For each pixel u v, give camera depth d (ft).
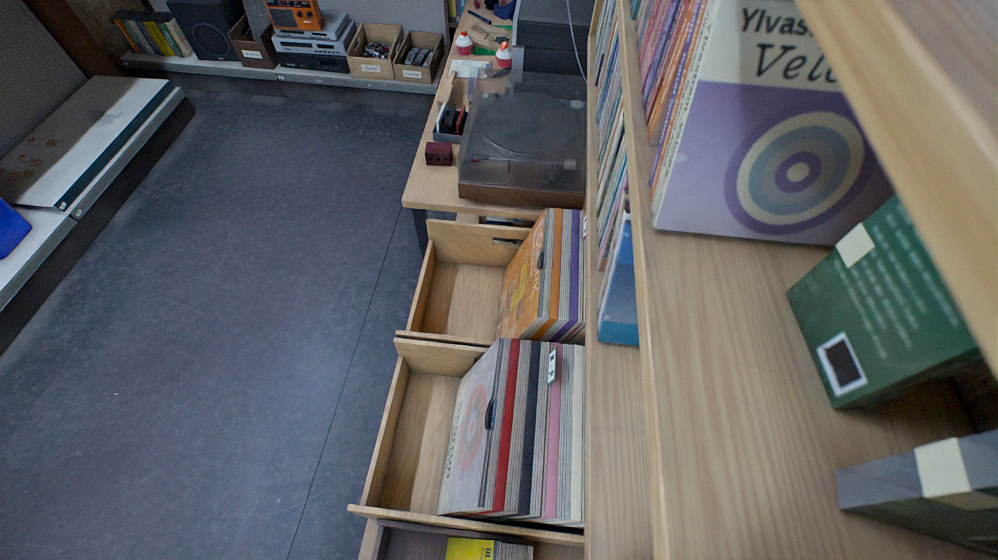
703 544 0.608
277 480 5.112
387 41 9.020
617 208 1.305
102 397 5.608
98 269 6.688
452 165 4.330
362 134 8.548
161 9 9.350
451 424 3.542
